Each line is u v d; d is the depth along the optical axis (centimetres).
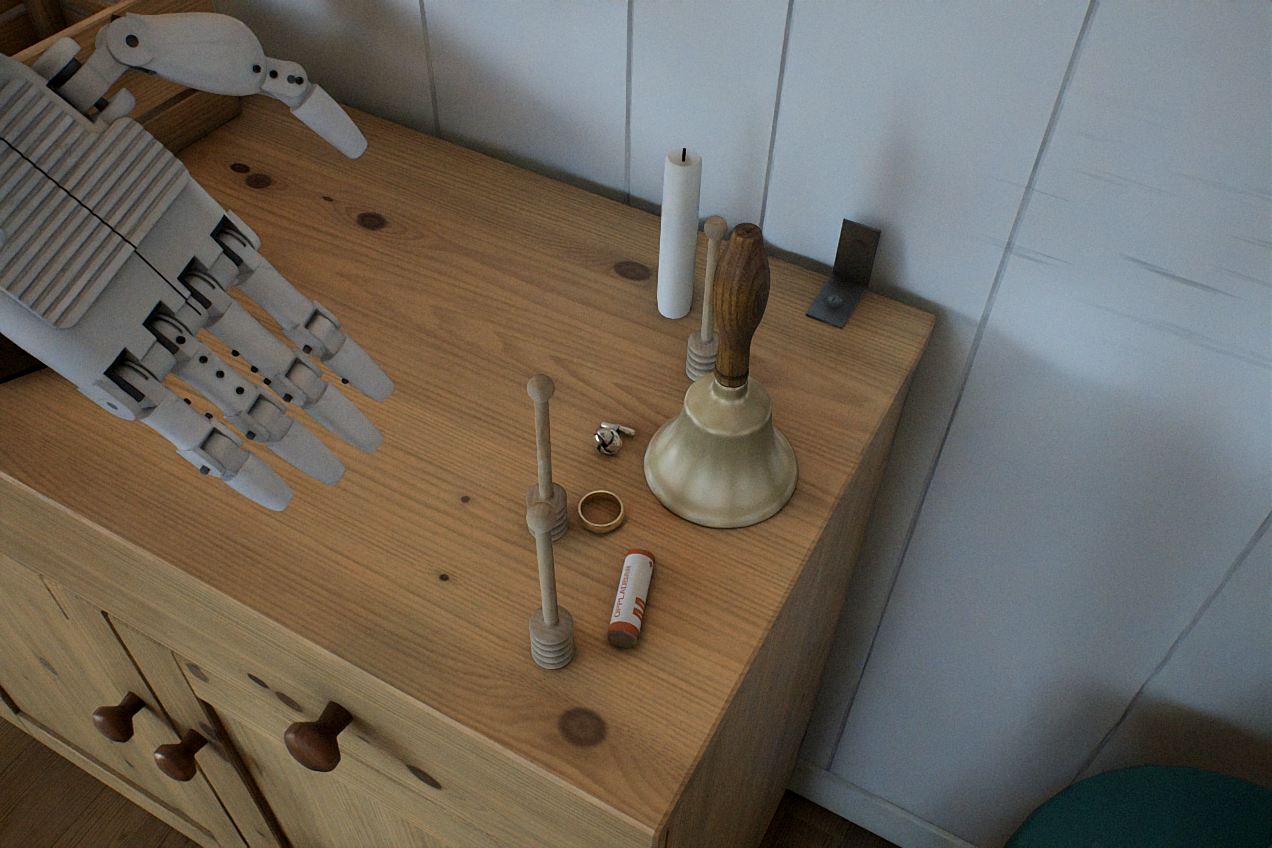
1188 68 53.4
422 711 50.5
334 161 77.8
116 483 58.4
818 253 72.0
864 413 62.8
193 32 36.2
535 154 78.6
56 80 34.6
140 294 35.8
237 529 56.6
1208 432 66.4
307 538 56.3
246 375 63.8
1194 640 78.3
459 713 50.1
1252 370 62.3
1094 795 76.2
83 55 68.7
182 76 36.4
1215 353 62.7
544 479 53.7
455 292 68.9
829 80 63.3
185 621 61.9
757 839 105.8
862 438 61.6
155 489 58.2
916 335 67.2
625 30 67.9
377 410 62.2
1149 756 89.2
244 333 39.1
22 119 33.1
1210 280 60.0
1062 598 82.1
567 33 70.2
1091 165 59.0
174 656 68.3
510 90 75.8
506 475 59.3
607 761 48.7
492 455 60.2
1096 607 80.9
